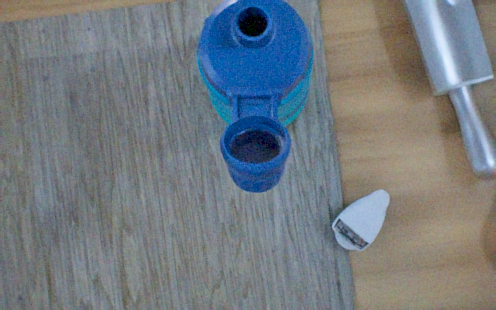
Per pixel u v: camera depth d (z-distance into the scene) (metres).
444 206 0.893
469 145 0.872
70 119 0.900
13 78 0.904
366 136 0.899
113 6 0.911
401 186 0.895
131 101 0.901
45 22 0.908
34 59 0.905
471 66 0.898
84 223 0.892
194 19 0.907
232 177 0.716
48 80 0.903
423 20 0.901
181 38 0.906
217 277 0.887
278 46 0.744
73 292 0.886
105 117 0.900
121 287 0.886
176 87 0.902
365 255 0.890
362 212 0.858
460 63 0.901
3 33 0.907
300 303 0.884
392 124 0.900
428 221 0.892
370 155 0.897
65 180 0.895
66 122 0.900
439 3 0.905
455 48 0.902
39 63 0.905
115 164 0.896
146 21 0.907
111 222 0.892
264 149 0.725
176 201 0.893
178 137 0.898
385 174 0.896
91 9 0.911
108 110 0.900
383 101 0.902
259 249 0.889
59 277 0.888
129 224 0.891
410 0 0.899
